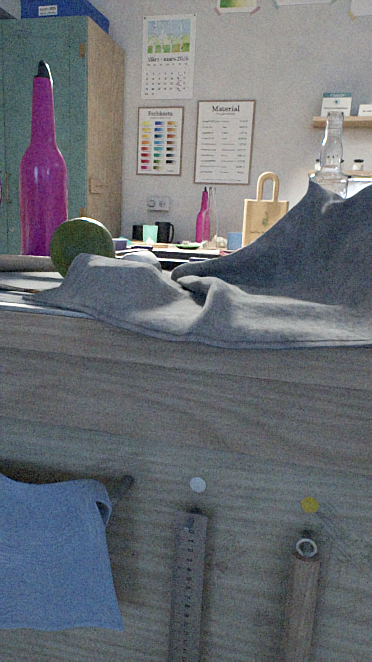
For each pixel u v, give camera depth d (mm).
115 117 2718
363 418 404
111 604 471
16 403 487
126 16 2728
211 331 354
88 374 461
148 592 513
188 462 474
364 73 2486
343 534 447
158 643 522
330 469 439
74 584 470
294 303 400
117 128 2758
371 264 420
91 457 500
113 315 386
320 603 466
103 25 2618
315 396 410
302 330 356
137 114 2812
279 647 486
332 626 467
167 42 2695
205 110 2705
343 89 2523
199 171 2774
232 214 2780
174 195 2844
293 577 435
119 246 993
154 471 485
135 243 2251
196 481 475
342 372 349
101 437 493
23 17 2429
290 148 2638
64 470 512
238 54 2618
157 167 2830
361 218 464
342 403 406
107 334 390
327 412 410
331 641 470
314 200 520
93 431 494
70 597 473
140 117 2802
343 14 2462
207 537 483
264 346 343
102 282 425
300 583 432
